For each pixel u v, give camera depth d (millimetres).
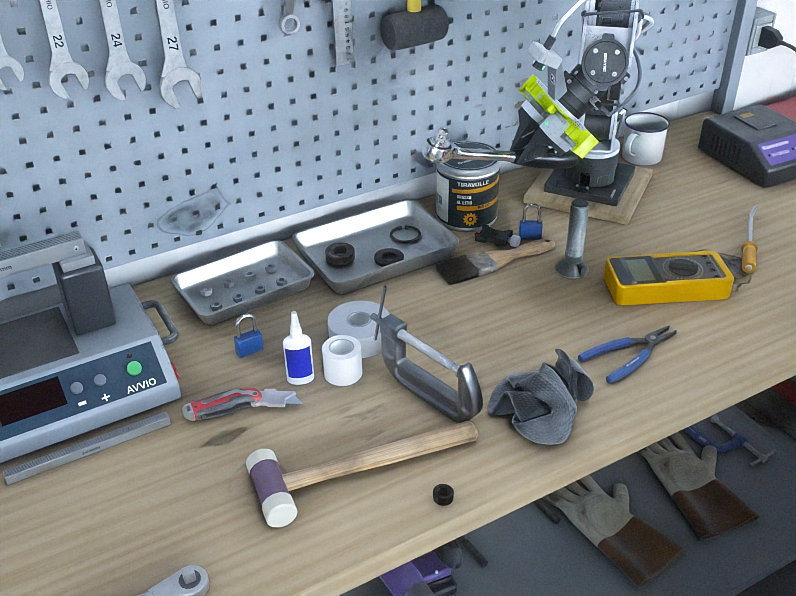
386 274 1526
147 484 1181
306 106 1502
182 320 1460
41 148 1318
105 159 1375
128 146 1383
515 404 1214
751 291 1496
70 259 1246
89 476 1194
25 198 1345
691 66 1917
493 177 1614
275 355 1385
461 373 1202
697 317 1443
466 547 1912
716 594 1824
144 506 1151
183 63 1317
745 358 1361
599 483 2062
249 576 1063
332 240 1636
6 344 1289
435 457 1210
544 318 1447
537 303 1480
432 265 1573
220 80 1402
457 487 1167
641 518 1980
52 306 1362
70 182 1367
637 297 1461
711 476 2045
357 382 1332
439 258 1570
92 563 1083
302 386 1328
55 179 1353
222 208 1523
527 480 1175
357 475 1187
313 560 1080
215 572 1069
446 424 1259
